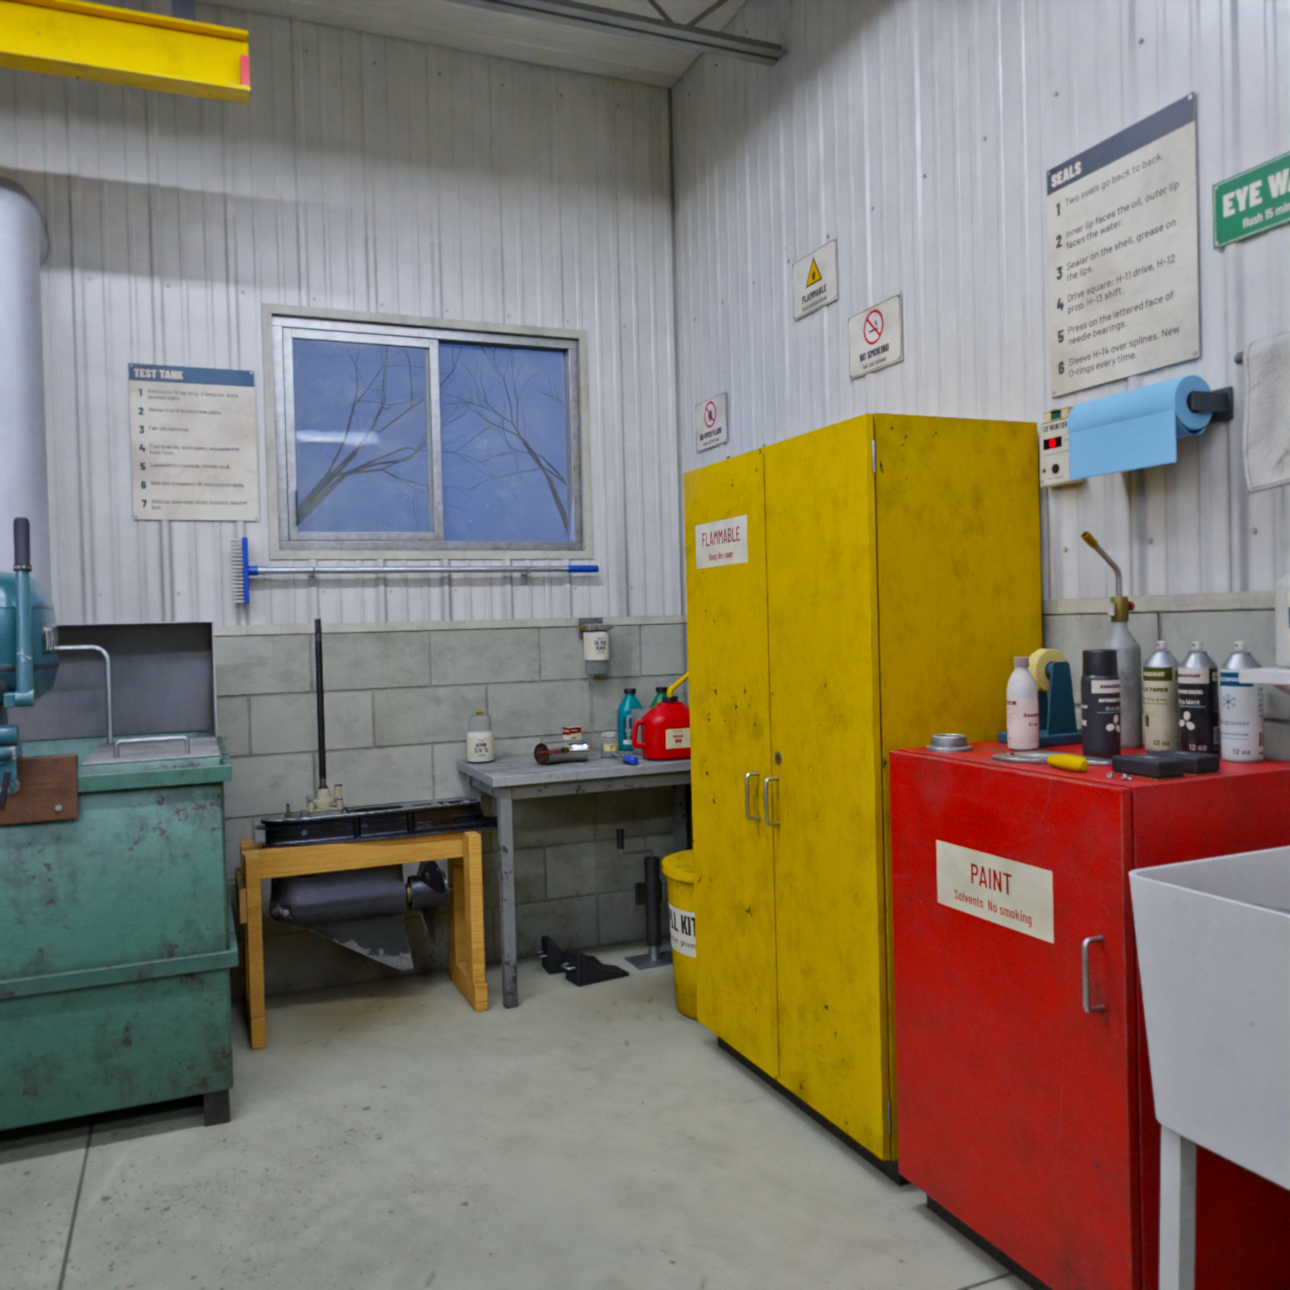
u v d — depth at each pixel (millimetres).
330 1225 2214
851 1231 2141
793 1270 2018
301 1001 3561
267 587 3616
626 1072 2929
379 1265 2070
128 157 3447
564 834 4023
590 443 4063
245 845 3367
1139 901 1457
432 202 3821
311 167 3668
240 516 3575
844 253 3132
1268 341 1810
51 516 3370
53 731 3241
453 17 3657
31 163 3344
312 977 3672
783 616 2574
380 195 3757
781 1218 2194
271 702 3619
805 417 3355
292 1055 3109
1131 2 2168
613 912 4100
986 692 2364
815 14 3221
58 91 3372
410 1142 2563
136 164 3459
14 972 2492
